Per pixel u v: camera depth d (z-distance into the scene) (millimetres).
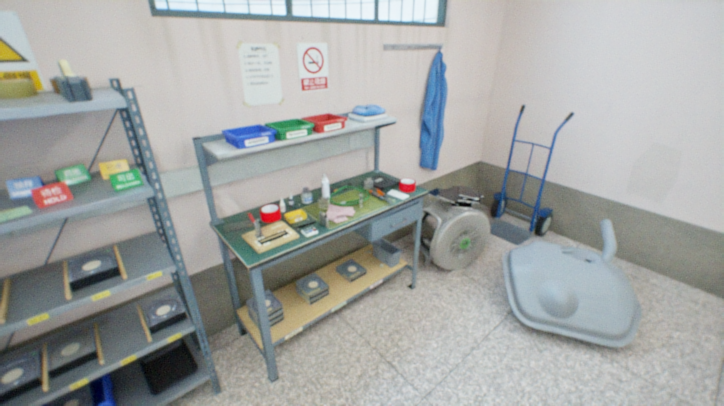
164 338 1431
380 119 2033
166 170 1579
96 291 1205
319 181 2213
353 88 2142
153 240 1506
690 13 2116
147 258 1385
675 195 2425
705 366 1893
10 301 1156
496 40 3019
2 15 1096
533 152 3115
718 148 2192
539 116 2984
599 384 1789
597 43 2519
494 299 2362
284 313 1987
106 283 1244
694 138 2265
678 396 1732
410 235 3112
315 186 2205
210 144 1559
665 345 2020
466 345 2008
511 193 3397
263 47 1682
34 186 1143
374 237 1925
